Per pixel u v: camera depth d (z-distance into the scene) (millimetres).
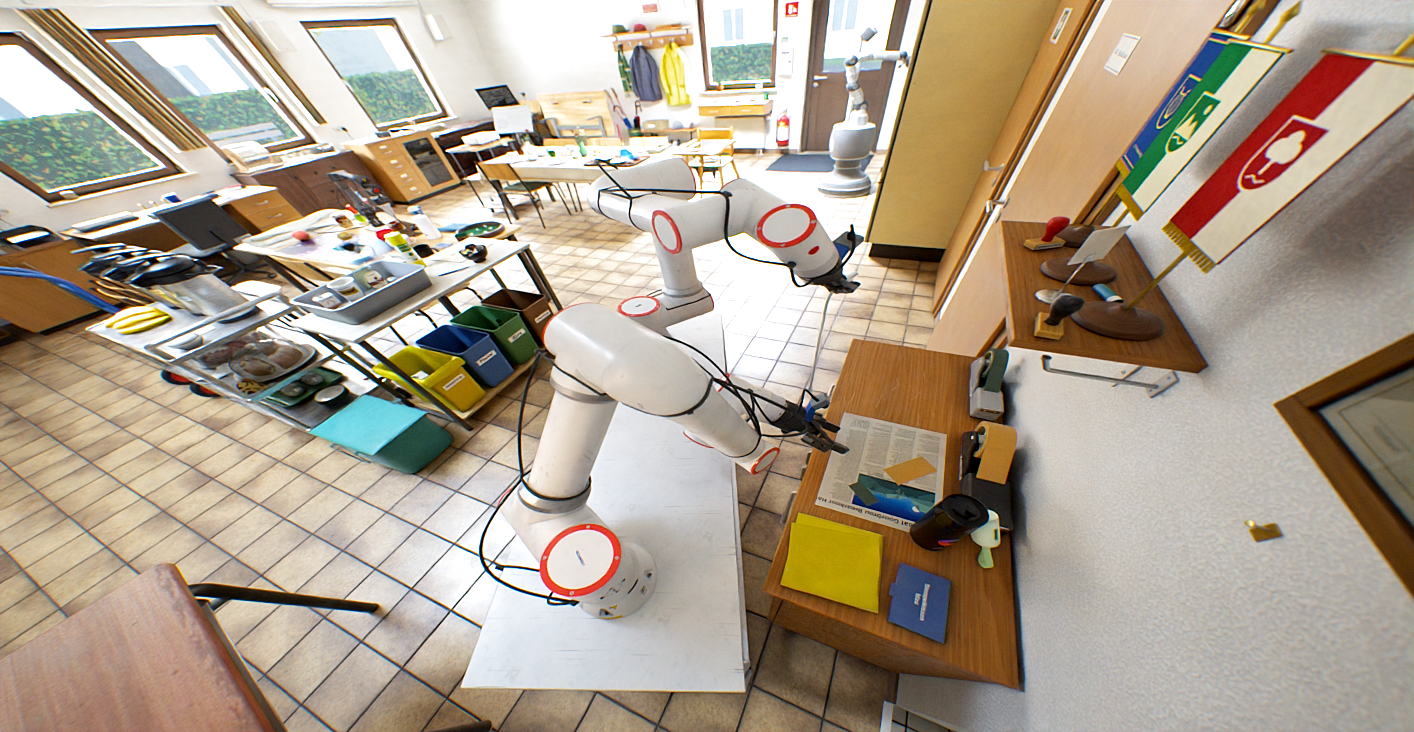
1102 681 478
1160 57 751
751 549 1522
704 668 628
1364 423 311
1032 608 653
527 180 3967
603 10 5230
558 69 6058
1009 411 990
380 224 2781
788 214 537
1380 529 278
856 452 944
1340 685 285
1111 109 889
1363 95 313
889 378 1122
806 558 764
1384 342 323
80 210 3592
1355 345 341
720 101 5493
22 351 3198
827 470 913
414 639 1383
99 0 3385
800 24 4635
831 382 2171
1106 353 507
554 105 6252
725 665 629
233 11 3959
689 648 650
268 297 1644
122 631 835
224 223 3532
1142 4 909
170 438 2271
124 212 3524
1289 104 372
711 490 867
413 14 5322
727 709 1173
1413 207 333
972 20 1978
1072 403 731
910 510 825
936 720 928
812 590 711
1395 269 331
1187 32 688
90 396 2647
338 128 4979
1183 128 481
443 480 1888
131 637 824
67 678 776
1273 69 526
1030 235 762
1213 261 408
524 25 5728
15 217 3339
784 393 2137
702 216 552
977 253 1779
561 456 597
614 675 631
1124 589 490
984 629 660
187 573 1638
